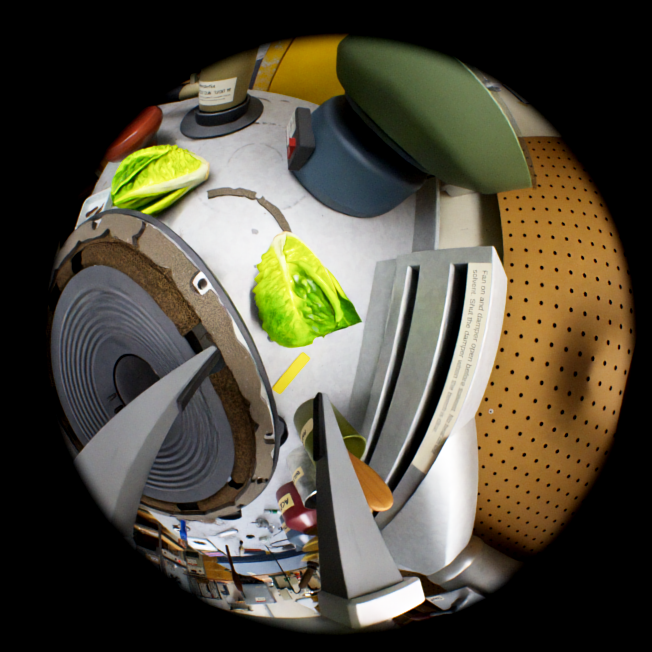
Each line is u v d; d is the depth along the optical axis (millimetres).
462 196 241
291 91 108
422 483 149
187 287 68
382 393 241
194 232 148
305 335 171
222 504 100
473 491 128
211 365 59
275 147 157
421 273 195
